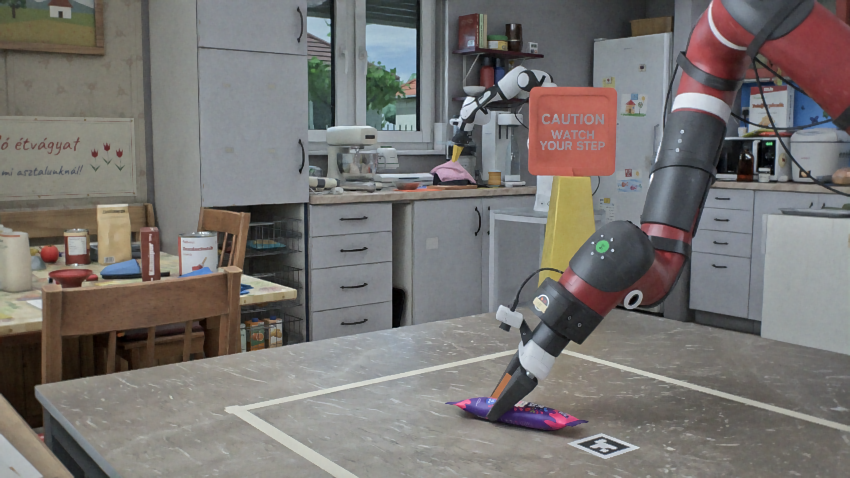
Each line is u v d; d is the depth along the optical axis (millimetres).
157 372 1425
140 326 1503
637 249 1101
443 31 4889
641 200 5359
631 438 1108
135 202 3795
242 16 3432
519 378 1104
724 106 1250
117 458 1030
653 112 5236
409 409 1231
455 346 1620
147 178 3820
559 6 5428
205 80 3358
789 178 4958
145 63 3762
